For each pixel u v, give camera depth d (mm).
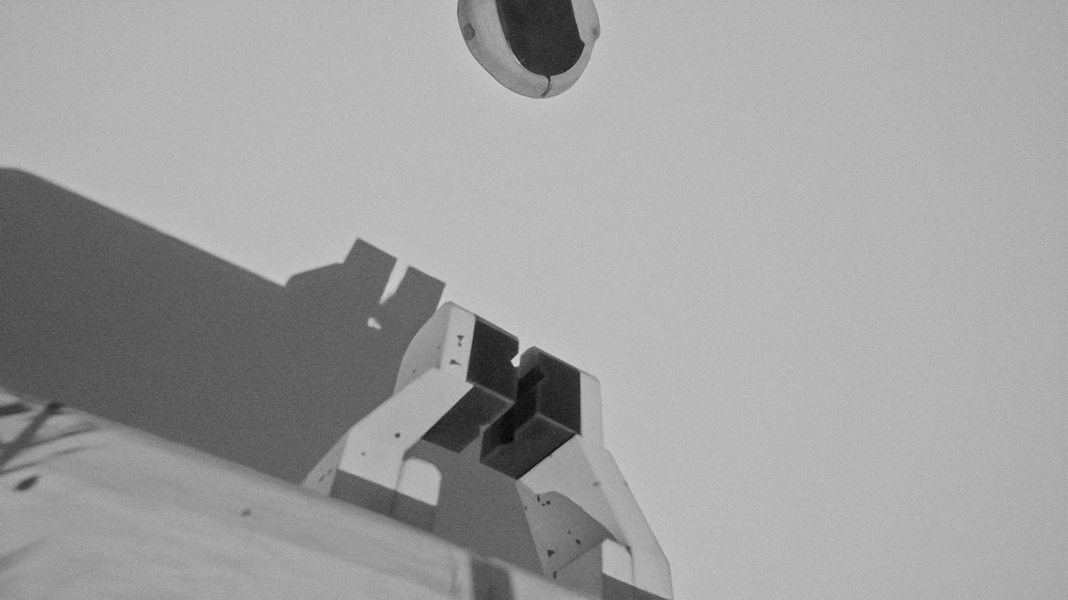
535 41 249
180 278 187
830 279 341
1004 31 454
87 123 180
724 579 283
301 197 206
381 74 224
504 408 110
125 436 64
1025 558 404
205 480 65
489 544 228
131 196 183
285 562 65
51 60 178
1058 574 419
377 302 215
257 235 198
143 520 60
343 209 212
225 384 190
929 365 379
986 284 418
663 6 296
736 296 304
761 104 325
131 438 64
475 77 242
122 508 60
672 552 270
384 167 221
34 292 171
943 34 417
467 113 239
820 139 347
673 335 282
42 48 177
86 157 179
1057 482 433
